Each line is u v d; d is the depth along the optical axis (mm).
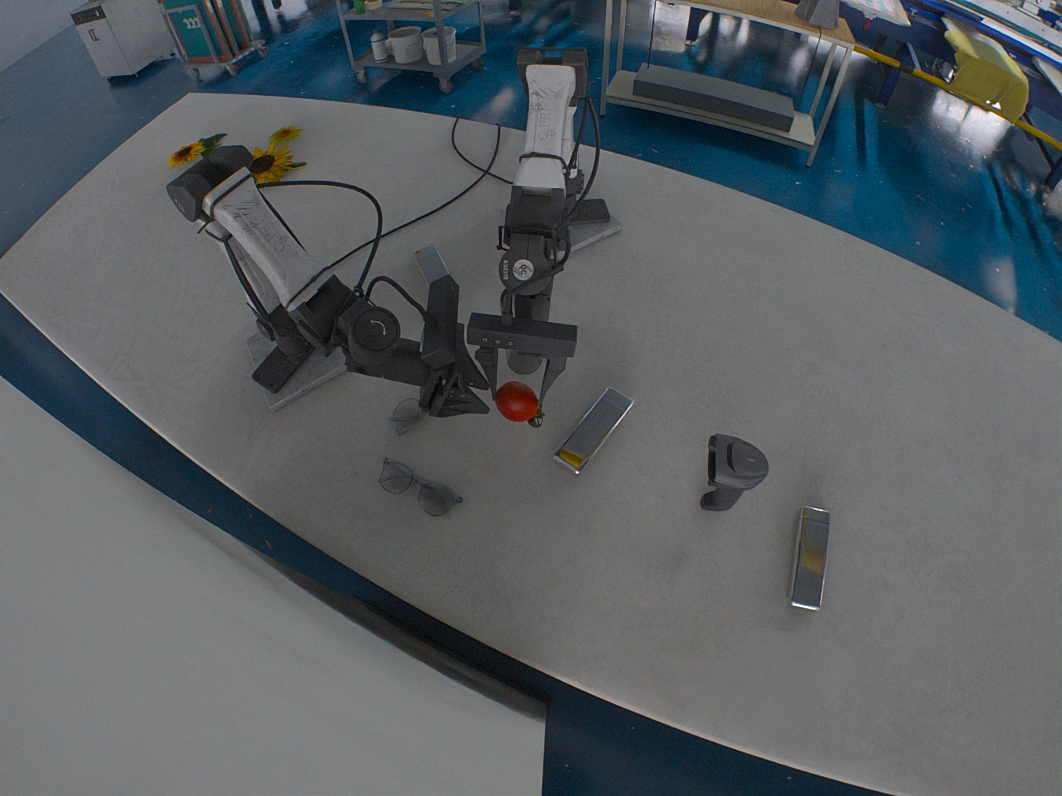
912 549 685
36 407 372
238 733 112
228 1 3067
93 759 58
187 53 3431
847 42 1831
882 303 946
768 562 694
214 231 589
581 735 1231
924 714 552
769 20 1909
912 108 3083
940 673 580
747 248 1022
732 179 2416
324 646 342
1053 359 871
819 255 1016
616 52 3261
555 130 612
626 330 911
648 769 1173
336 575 1470
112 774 58
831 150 2624
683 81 2519
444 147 1232
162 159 1352
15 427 235
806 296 955
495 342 585
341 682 258
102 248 1130
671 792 1134
